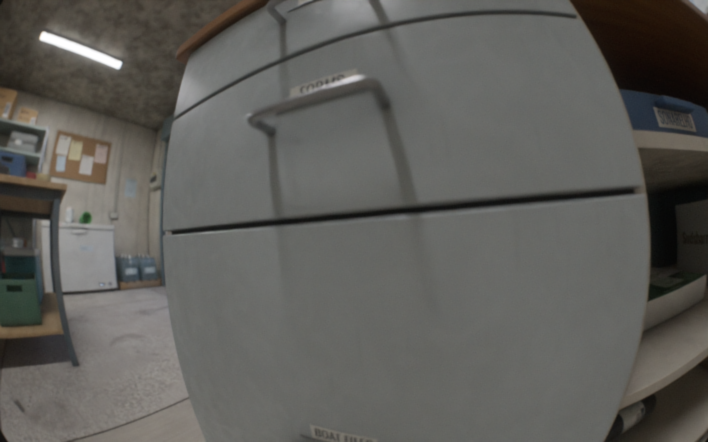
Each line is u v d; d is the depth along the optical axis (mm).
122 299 1852
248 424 223
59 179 1726
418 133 178
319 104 210
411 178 178
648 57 198
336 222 197
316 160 207
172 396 622
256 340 220
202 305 251
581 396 113
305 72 219
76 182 2015
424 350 166
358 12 205
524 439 125
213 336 244
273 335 212
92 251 1899
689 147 89
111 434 286
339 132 201
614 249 119
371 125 192
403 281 176
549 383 127
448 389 156
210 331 246
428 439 155
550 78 141
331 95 166
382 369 175
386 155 186
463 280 161
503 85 156
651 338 158
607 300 117
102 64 1472
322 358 194
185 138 286
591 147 129
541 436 119
